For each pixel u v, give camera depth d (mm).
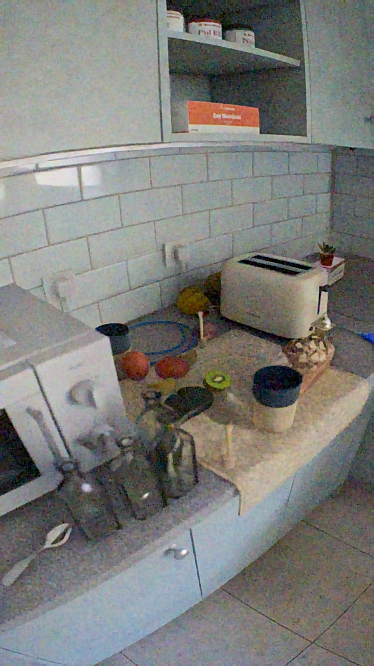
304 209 1504
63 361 496
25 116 414
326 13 667
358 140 986
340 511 1417
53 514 535
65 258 909
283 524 1095
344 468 1307
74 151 552
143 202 992
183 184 1056
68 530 501
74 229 891
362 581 1091
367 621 923
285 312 957
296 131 833
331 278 1335
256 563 1222
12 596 385
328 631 911
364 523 1344
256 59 673
